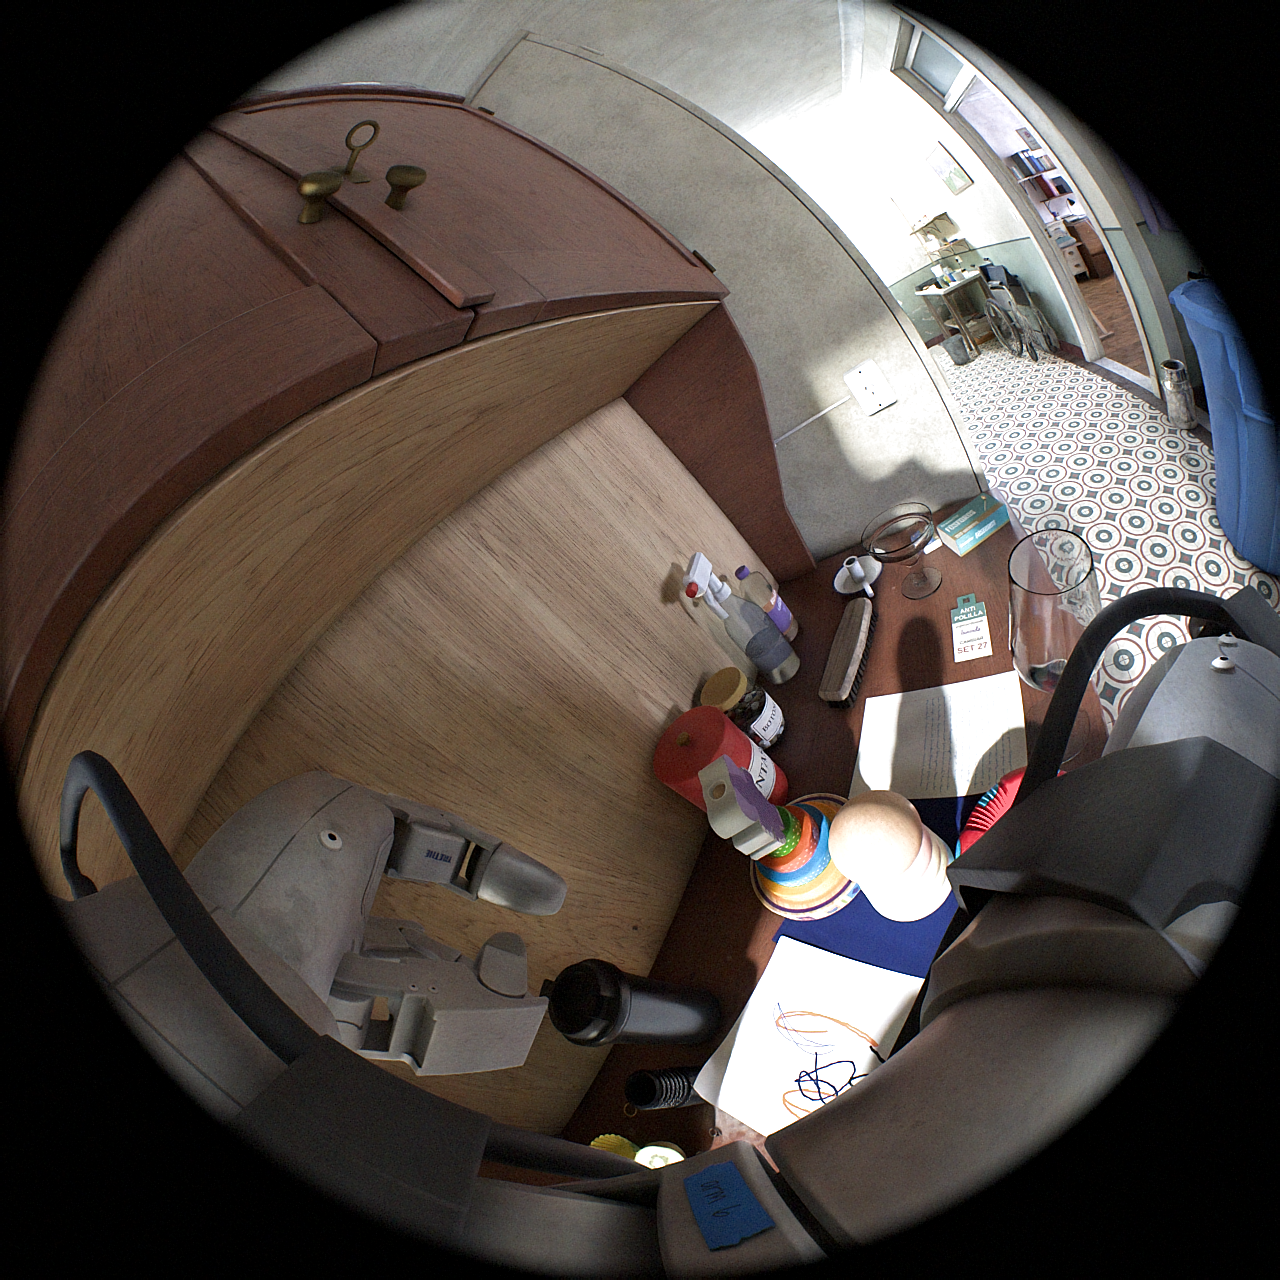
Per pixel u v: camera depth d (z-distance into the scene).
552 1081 0.231
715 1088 0.191
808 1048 0.191
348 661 0.287
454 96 0.199
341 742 0.263
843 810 0.226
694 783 0.397
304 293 0.076
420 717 0.320
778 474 0.666
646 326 0.351
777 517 0.730
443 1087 0.162
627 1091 0.183
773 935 0.320
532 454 0.495
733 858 0.439
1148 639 0.513
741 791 0.302
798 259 0.417
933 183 1.276
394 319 0.103
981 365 2.294
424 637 0.343
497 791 0.346
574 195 0.279
